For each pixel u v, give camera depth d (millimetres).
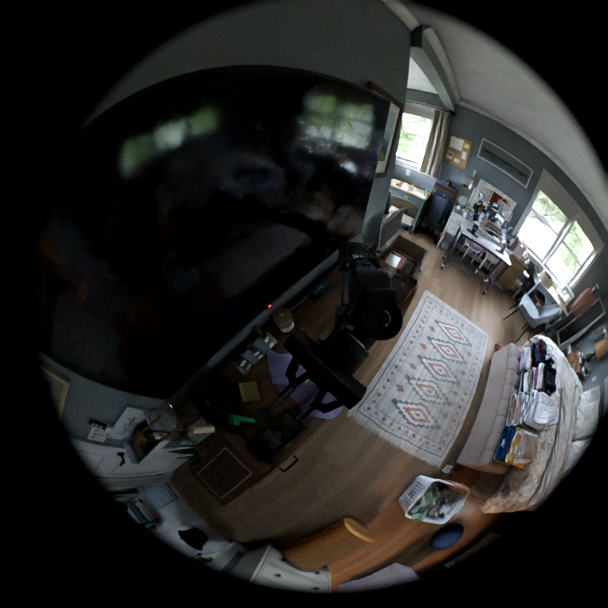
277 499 687
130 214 97
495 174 1410
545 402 393
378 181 924
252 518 472
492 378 1170
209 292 288
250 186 231
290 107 168
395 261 1402
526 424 422
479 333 1677
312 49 145
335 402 247
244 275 347
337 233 573
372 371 1484
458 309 1904
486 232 1808
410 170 2426
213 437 460
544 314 1164
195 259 226
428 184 2385
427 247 2637
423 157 2009
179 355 281
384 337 217
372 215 1138
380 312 227
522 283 1766
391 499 685
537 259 1503
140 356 182
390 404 1285
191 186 153
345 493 770
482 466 486
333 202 442
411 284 995
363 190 523
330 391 193
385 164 829
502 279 2008
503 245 1526
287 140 216
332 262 1057
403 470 878
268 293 461
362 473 899
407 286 984
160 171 103
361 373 694
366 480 851
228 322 383
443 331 1717
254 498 651
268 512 565
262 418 555
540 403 421
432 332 1713
